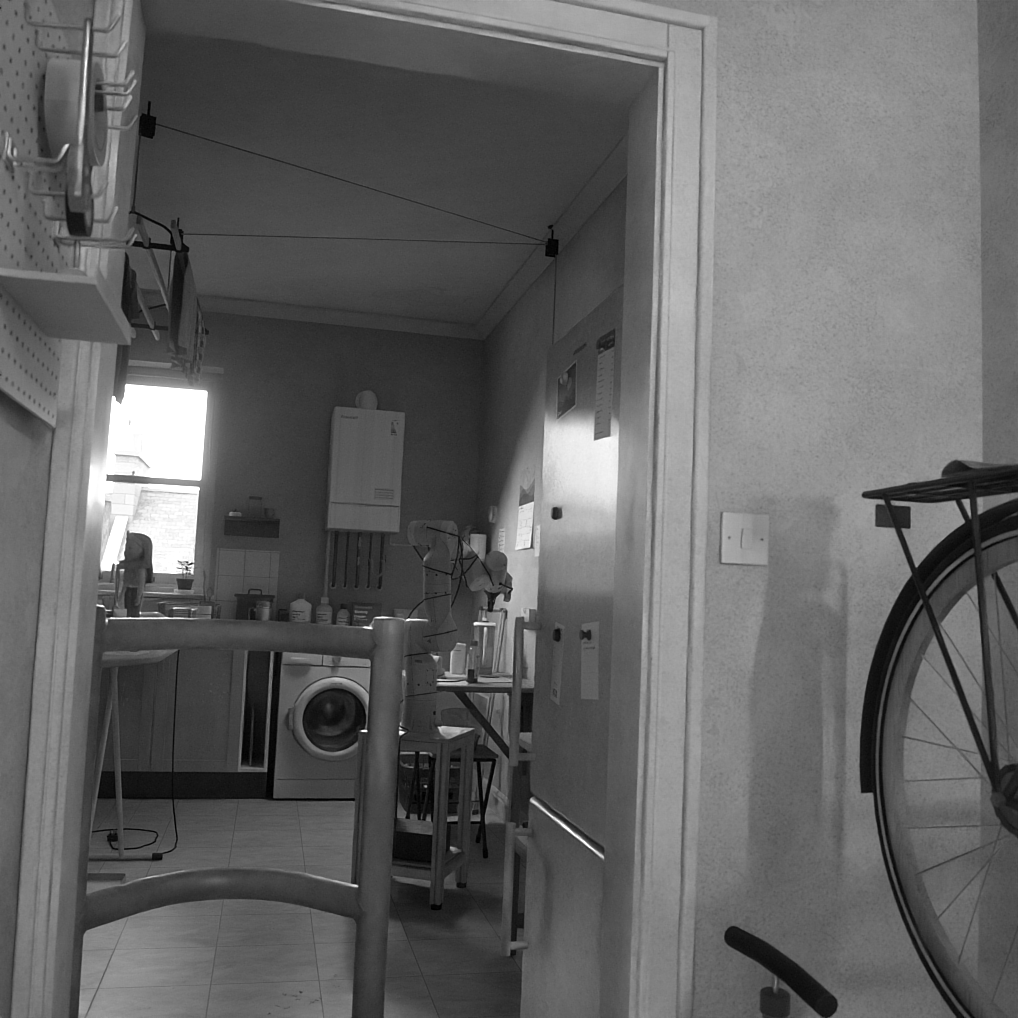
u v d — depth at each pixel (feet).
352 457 18.715
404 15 5.071
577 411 6.818
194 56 10.333
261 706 18.752
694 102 5.383
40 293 3.304
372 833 7.757
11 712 4.012
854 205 5.647
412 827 12.083
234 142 12.336
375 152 12.492
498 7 5.145
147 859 12.962
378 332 20.012
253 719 17.263
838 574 5.441
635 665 5.197
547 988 6.646
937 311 5.730
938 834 5.475
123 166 4.849
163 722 16.624
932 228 5.767
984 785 5.535
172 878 7.927
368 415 18.848
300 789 17.089
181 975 9.130
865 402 5.565
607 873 5.404
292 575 19.241
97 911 7.255
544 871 6.893
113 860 12.826
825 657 5.384
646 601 5.152
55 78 3.460
